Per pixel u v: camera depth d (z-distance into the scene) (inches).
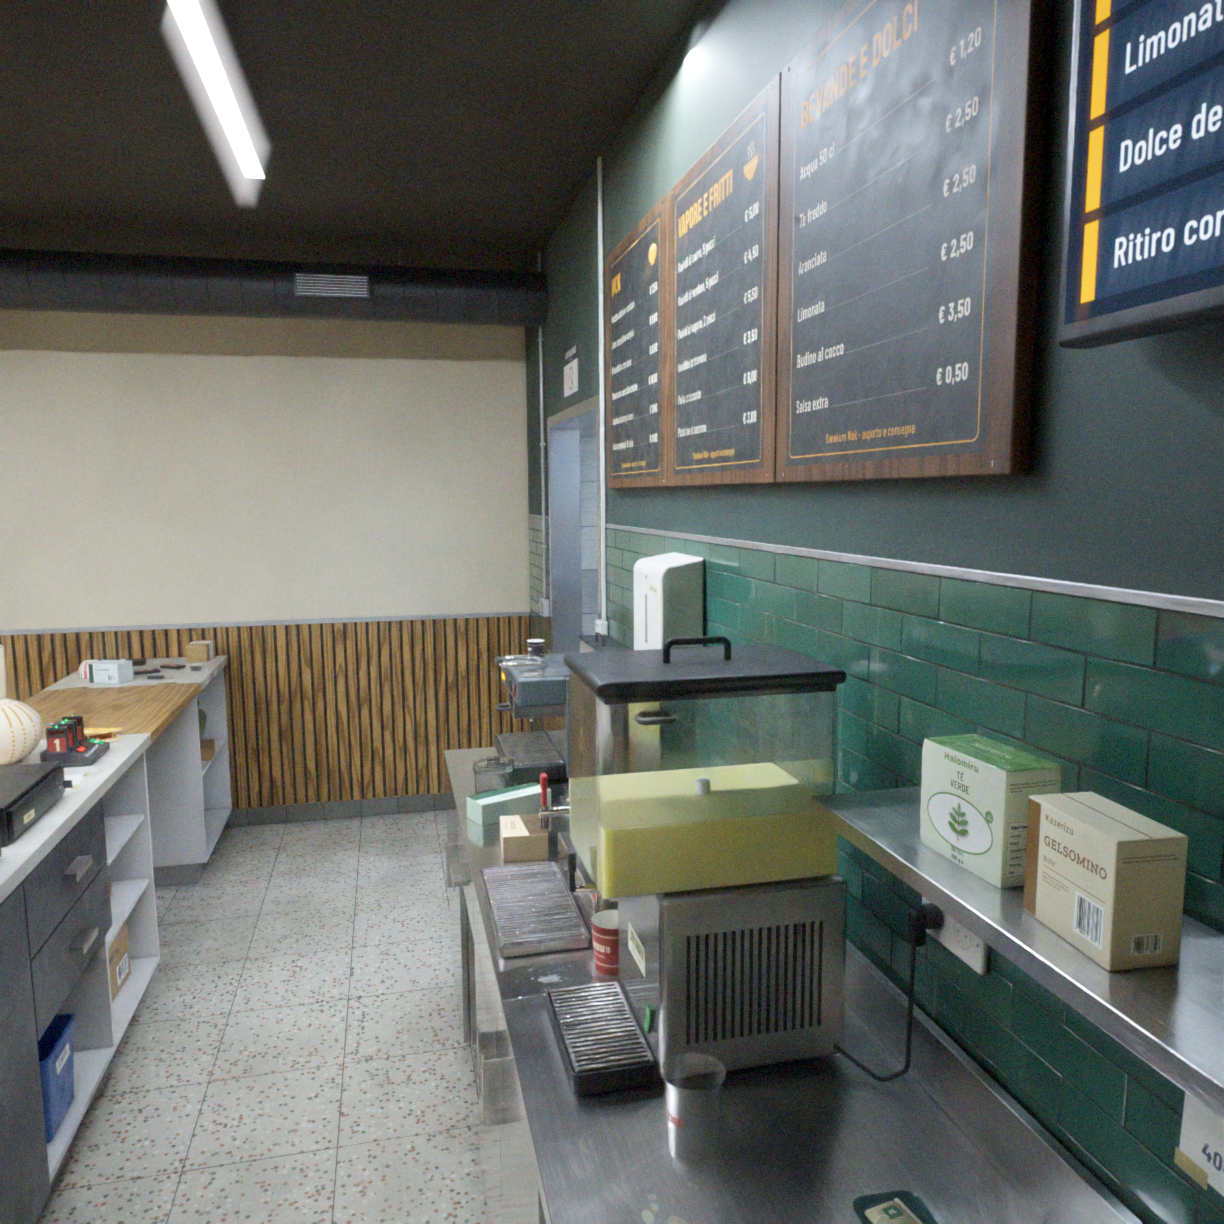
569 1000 62.48
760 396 75.32
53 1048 97.61
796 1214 46.03
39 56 98.74
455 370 202.34
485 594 209.67
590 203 138.15
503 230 165.22
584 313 144.98
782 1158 49.91
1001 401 46.09
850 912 66.24
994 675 49.42
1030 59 43.28
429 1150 102.55
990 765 40.09
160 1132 105.84
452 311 172.97
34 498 187.18
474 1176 98.59
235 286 163.17
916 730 56.99
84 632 191.99
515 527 209.35
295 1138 104.64
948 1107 53.09
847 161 60.10
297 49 97.68
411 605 206.32
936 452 51.63
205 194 144.20
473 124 117.84
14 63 100.28
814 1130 52.07
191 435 192.21
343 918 159.06
